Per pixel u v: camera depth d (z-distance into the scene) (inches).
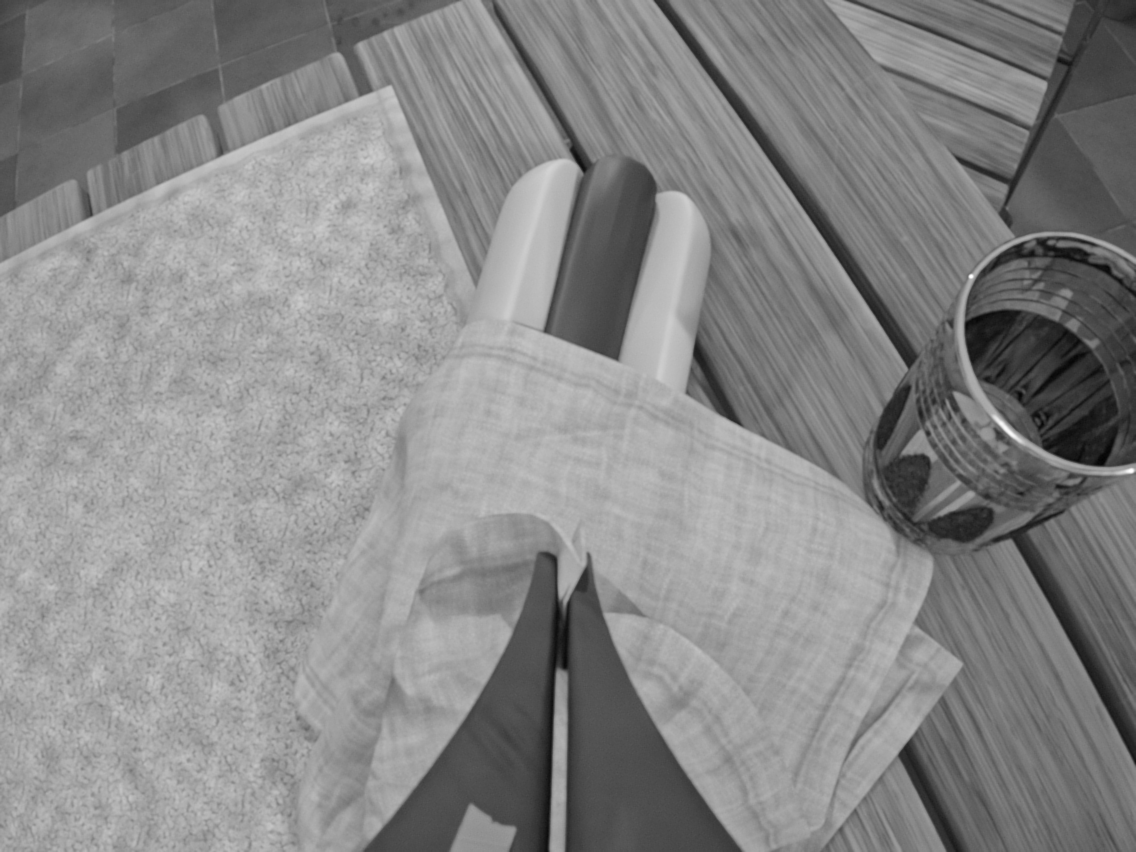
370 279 10.75
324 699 8.73
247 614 9.35
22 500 10.15
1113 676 8.31
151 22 54.35
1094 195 42.18
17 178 50.62
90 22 55.36
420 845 3.35
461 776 3.74
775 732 8.31
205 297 10.93
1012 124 22.72
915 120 11.04
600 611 5.04
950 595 8.82
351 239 11.01
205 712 8.98
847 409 9.69
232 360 10.54
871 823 8.08
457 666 6.24
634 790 3.66
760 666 8.15
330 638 8.86
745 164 11.02
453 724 6.41
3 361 10.96
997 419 5.86
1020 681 8.41
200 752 8.83
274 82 12.43
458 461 7.57
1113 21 46.48
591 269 8.79
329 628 8.90
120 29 54.55
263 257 11.06
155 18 54.45
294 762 8.71
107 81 52.70
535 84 48.21
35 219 12.04
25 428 10.53
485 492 7.37
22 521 10.05
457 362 8.31
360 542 9.27
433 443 7.83
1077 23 46.59
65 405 10.58
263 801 8.58
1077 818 7.83
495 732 4.03
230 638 9.26
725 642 7.89
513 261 8.62
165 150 12.19
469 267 10.86
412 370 10.23
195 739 8.88
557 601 5.56
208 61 52.07
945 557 8.97
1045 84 23.12
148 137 50.23
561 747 6.72
